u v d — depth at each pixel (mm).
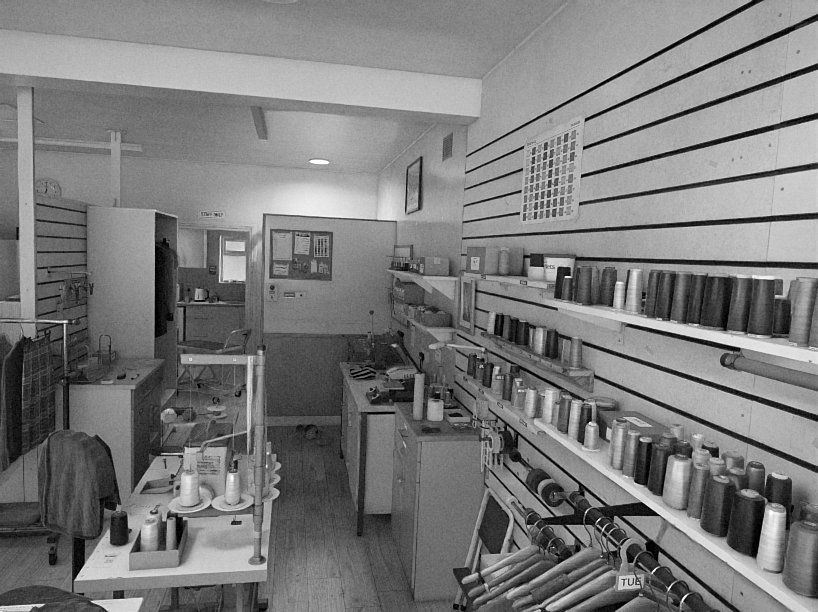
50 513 2142
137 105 4270
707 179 1466
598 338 1969
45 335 3472
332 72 3124
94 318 4549
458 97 3268
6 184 6610
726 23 1413
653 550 1638
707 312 1142
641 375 1722
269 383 5928
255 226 7164
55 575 3144
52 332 3894
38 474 2175
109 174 6807
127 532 2003
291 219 5810
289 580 3203
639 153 1760
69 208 4133
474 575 1781
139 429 3950
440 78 3238
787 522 1130
